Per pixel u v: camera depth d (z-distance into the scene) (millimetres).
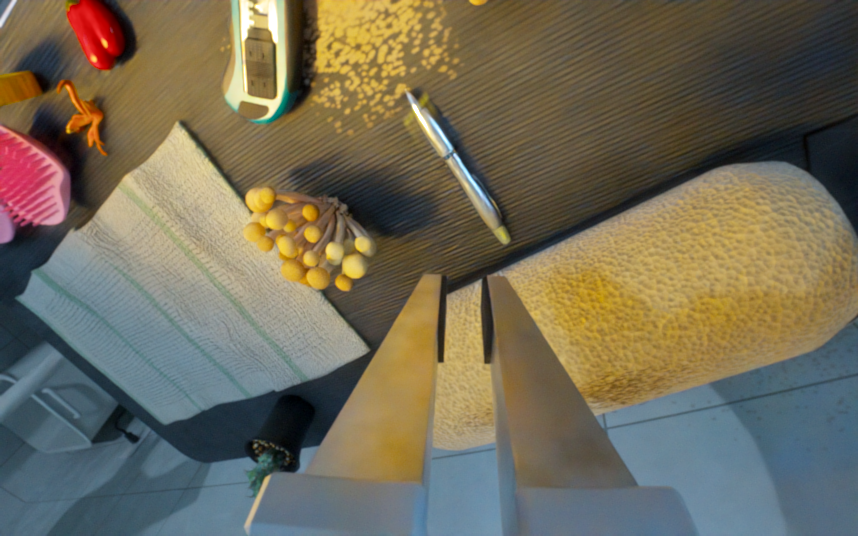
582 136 295
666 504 62
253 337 482
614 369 245
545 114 291
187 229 393
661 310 226
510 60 276
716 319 215
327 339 459
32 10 309
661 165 296
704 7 237
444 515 518
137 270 456
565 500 64
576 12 252
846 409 372
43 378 804
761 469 374
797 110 257
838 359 411
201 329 481
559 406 89
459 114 303
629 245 245
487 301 137
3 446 1303
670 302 224
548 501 64
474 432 303
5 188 390
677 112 274
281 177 359
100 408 1256
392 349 110
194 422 641
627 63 263
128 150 371
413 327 120
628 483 71
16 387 761
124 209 404
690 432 440
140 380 594
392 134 320
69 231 448
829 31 230
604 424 505
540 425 84
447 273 385
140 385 603
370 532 60
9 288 538
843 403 377
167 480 939
